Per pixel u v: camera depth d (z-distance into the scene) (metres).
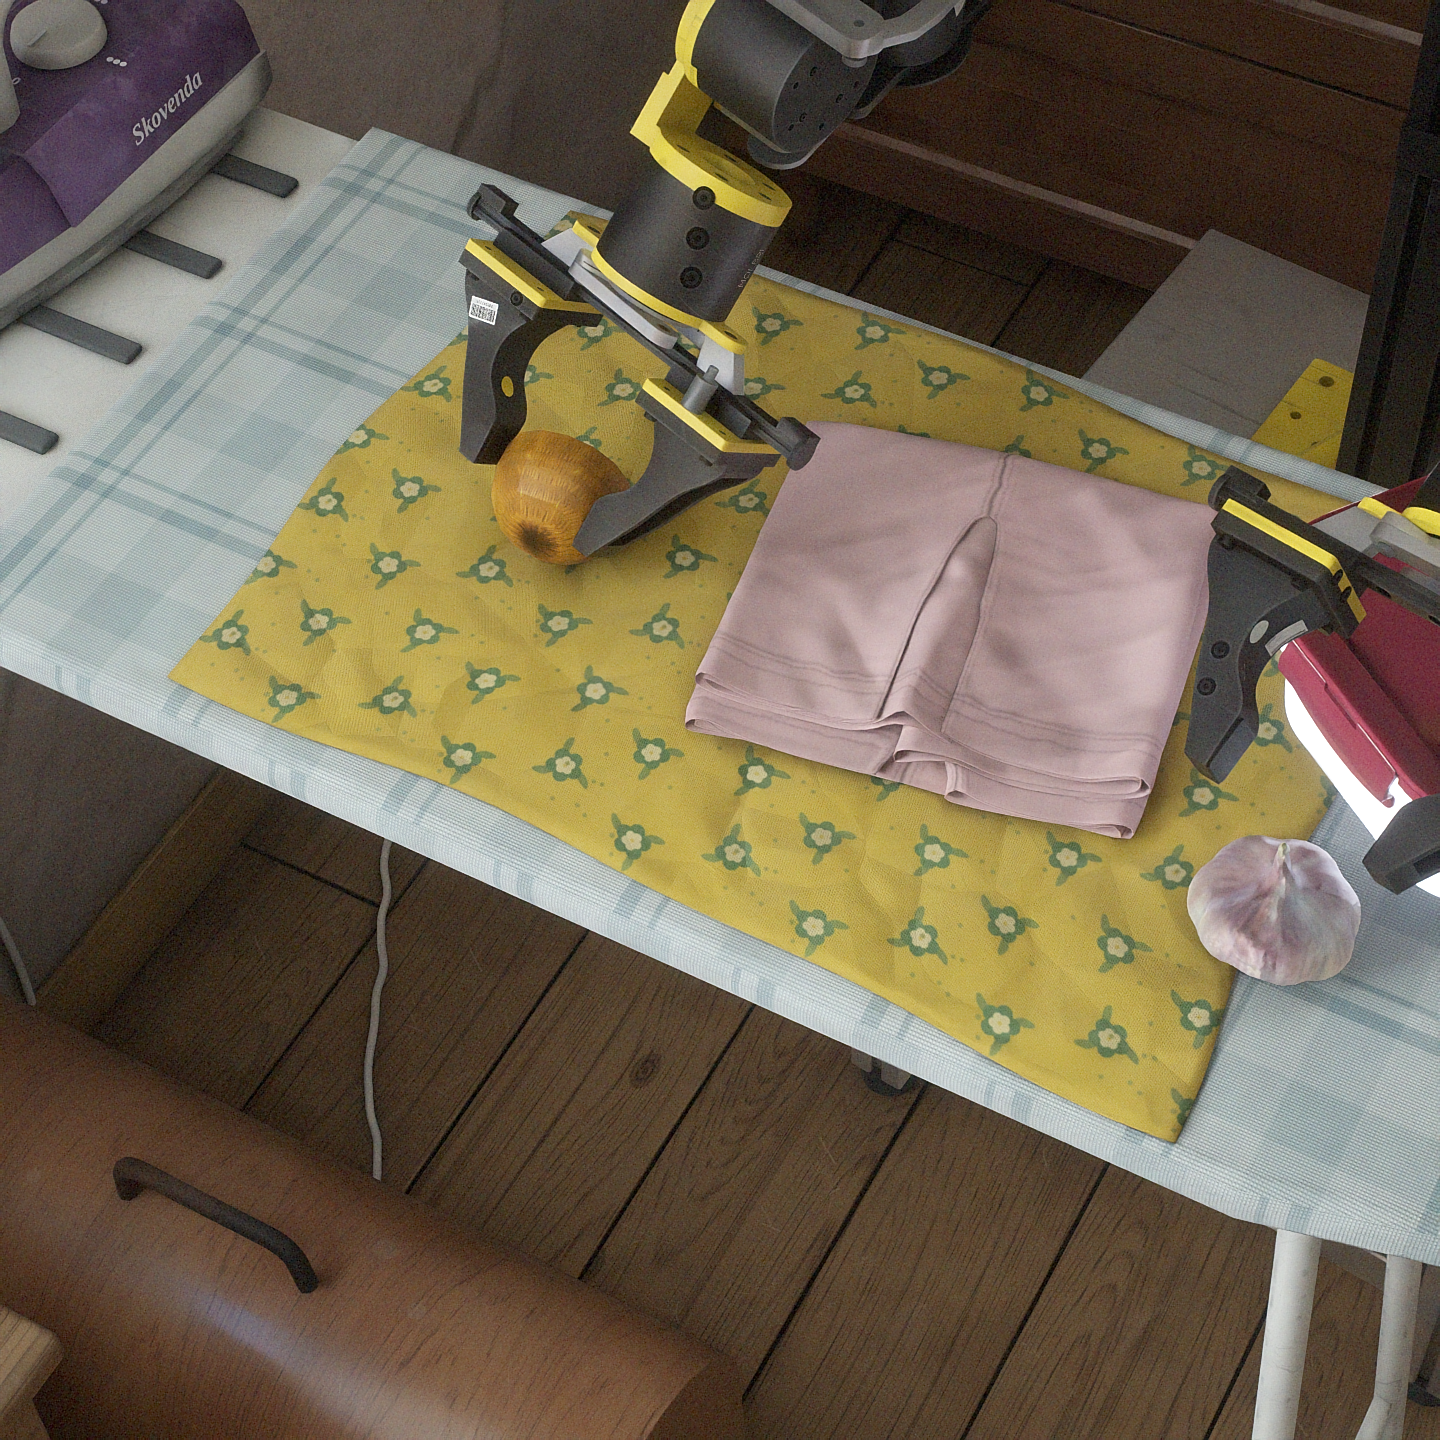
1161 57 2.128
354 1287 1.583
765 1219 1.949
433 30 1.974
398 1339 1.563
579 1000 2.060
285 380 1.230
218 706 1.121
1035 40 2.175
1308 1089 1.005
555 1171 1.975
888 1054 1.030
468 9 2.007
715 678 1.107
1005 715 1.097
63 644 1.142
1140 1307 1.903
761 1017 2.047
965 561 1.131
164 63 1.293
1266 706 1.108
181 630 1.145
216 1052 2.042
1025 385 1.216
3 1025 1.714
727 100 1.064
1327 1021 1.022
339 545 1.169
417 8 1.944
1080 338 2.460
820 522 1.159
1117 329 2.466
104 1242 1.609
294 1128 2.001
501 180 1.305
